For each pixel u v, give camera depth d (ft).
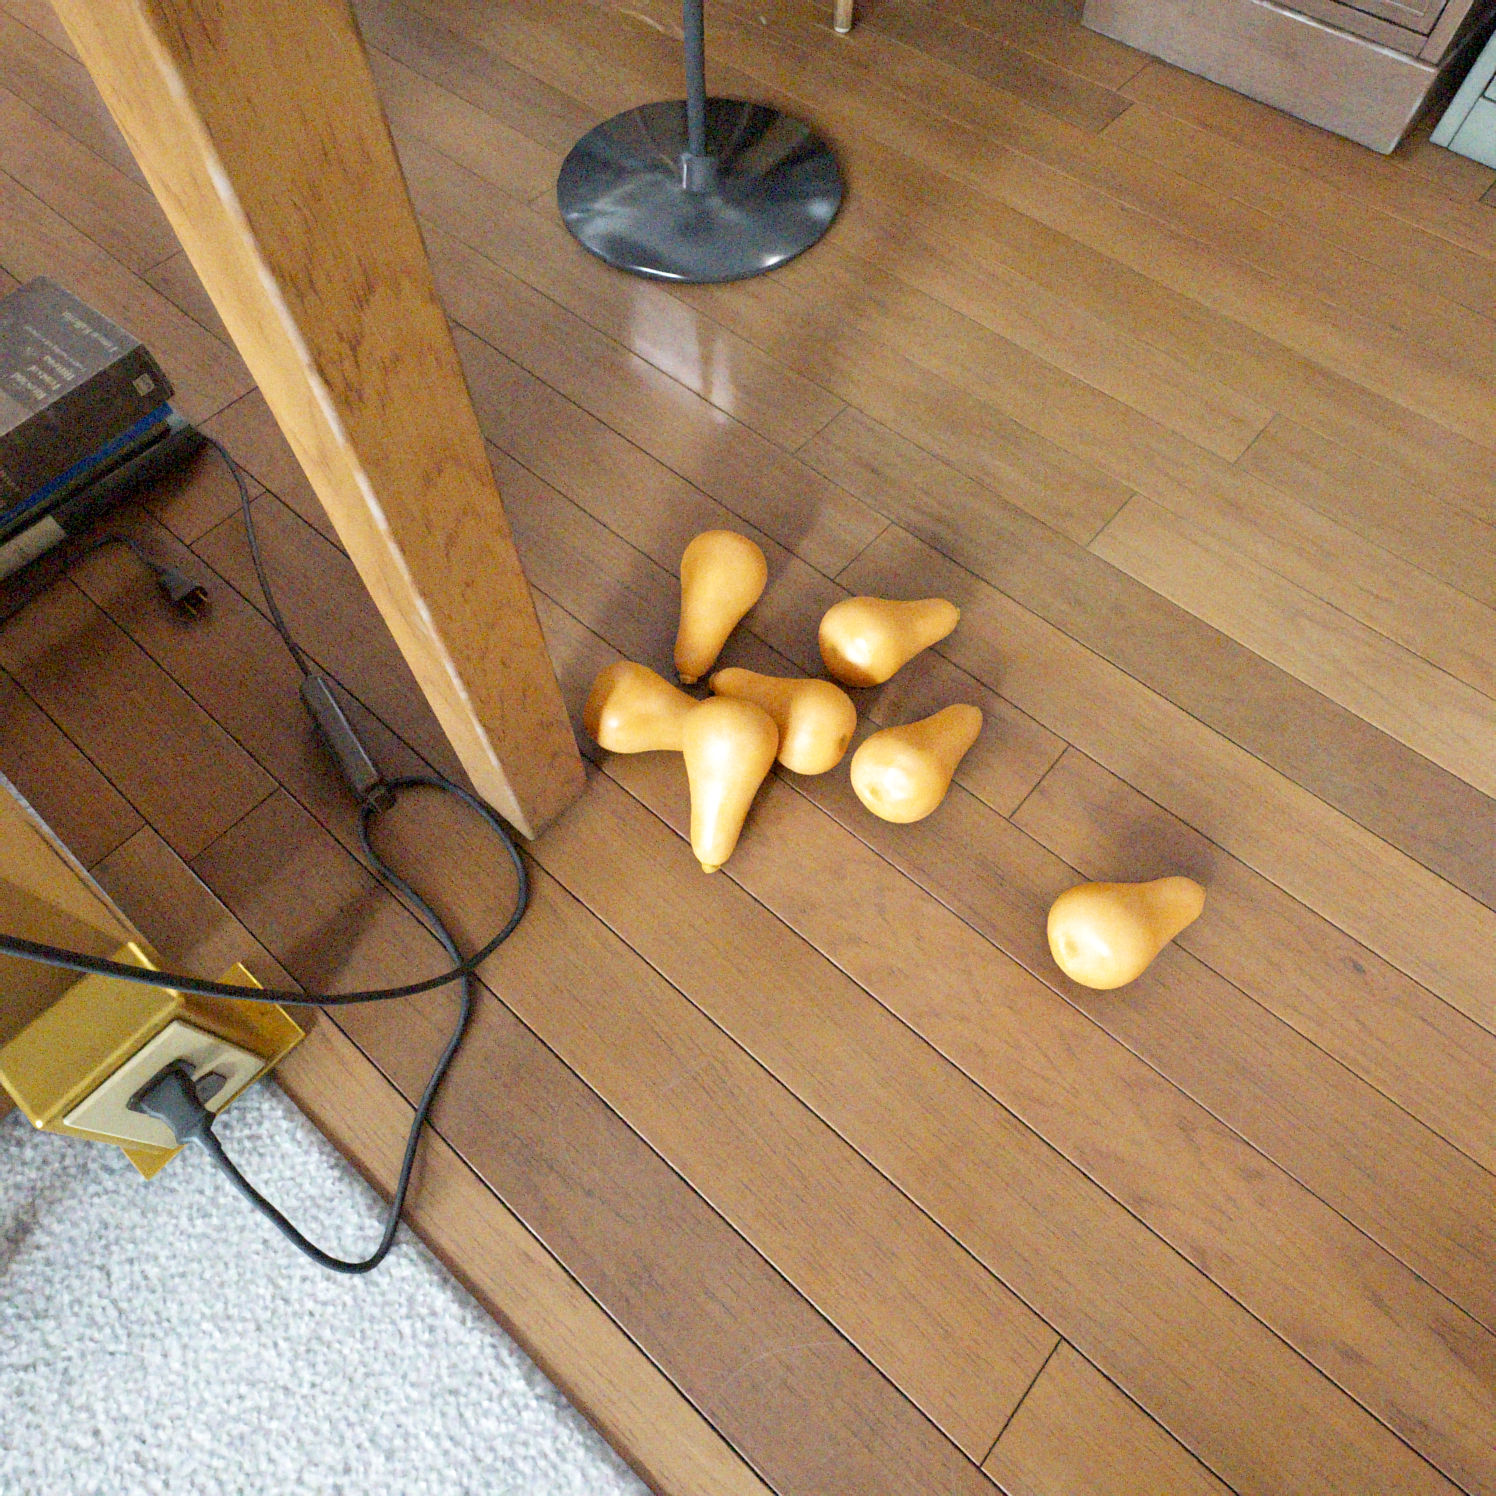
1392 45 3.359
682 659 2.504
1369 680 2.571
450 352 1.269
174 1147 2.003
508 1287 1.945
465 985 2.195
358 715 2.531
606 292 3.253
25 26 3.990
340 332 1.128
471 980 2.221
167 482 2.886
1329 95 3.556
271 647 2.625
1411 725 2.511
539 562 2.751
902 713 2.530
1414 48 3.325
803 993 2.206
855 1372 1.879
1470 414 2.998
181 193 1.013
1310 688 2.561
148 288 3.267
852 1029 2.170
